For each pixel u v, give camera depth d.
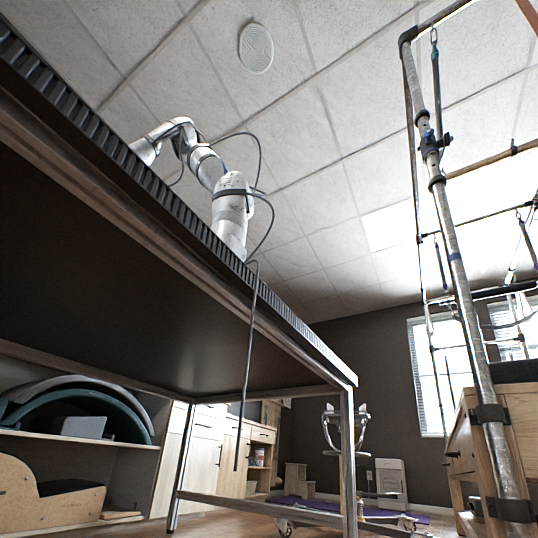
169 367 1.198
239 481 2.487
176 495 1.536
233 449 2.471
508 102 1.886
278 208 2.786
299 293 4.120
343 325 4.597
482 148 2.158
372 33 1.632
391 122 2.039
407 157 2.256
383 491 3.128
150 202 0.396
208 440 2.046
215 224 0.655
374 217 2.805
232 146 2.268
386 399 3.824
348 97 1.920
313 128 2.108
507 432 0.537
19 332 0.946
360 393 4.038
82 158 0.354
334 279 3.762
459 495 2.043
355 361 4.258
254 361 1.057
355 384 1.159
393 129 2.080
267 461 3.068
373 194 2.576
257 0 1.545
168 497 1.683
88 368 1.248
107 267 0.583
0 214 0.469
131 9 1.608
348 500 1.055
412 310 4.096
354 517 1.022
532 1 1.485
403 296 4.018
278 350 0.940
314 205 2.724
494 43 1.637
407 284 3.760
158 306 0.720
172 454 1.749
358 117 2.024
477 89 1.835
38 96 0.286
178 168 2.466
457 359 3.644
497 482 0.493
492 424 0.520
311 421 4.264
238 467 2.500
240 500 1.303
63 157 0.332
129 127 2.187
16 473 1.107
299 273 3.696
